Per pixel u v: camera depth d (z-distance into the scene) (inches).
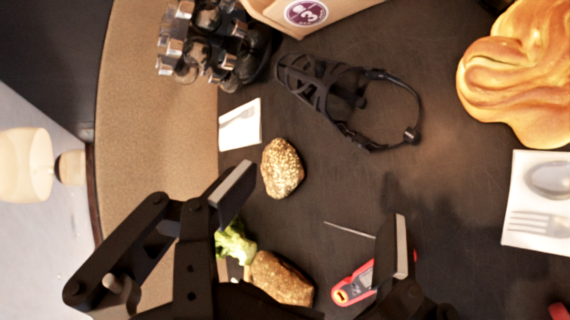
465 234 7.30
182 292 2.00
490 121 5.96
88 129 153.32
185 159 39.45
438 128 8.12
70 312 93.30
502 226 6.07
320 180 13.66
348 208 12.17
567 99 3.31
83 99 86.65
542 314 4.38
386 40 9.41
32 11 25.87
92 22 37.53
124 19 28.23
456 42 6.83
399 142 9.65
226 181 3.85
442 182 8.14
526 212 5.16
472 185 7.10
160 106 35.26
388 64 9.57
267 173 15.28
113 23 27.06
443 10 6.89
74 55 48.44
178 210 3.34
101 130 28.20
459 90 6.59
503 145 6.00
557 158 4.30
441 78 7.69
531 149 5.14
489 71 5.11
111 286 1.99
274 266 14.96
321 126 13.32
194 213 3.12
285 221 16.44
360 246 11.60
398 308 2.28
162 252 3.29
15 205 57.38
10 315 38.95
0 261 41.50
